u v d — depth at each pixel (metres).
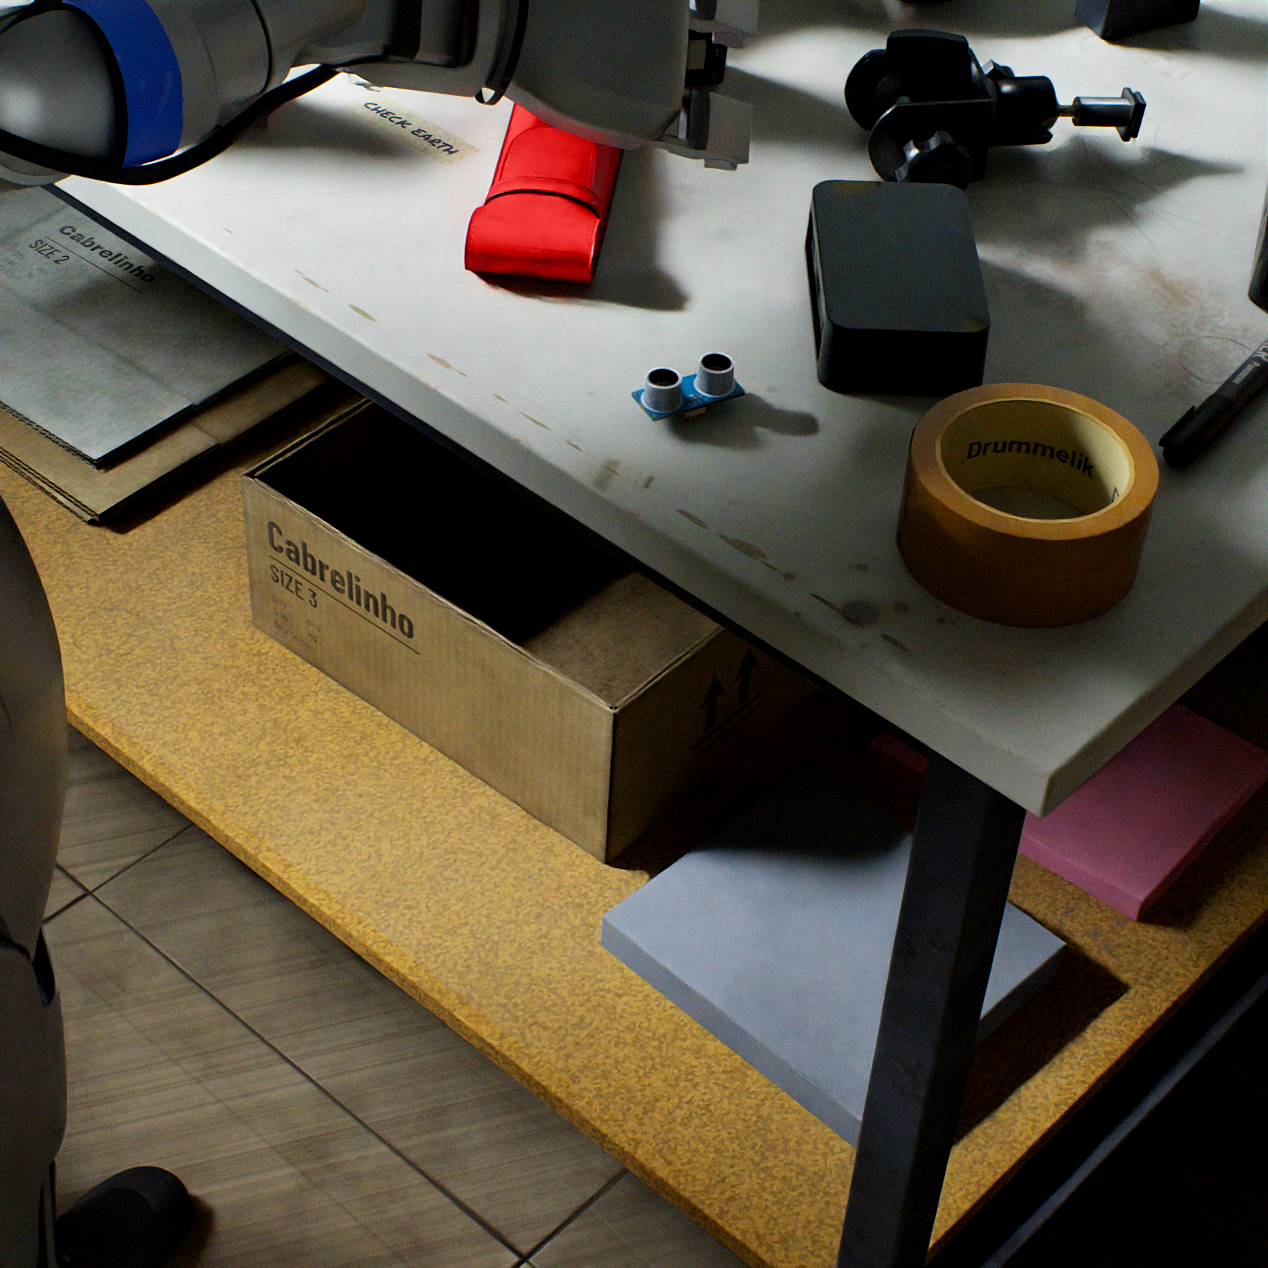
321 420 2.003
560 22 1.064
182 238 1.212
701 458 1.099
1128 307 1.198
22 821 1.306
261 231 1.209
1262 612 1.065
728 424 1.117
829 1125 1.524
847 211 1.181
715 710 1.688
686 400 1.114
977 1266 1.481
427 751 1.742
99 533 1.891
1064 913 1.662
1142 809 1.707
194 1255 1.657
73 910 1.866
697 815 1.711
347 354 1.162
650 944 1.587
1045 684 1.005
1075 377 1.155
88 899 1.875
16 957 1.358
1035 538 0.996
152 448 1.941
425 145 1.270
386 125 1.282
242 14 0.986
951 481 1.020
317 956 1.846
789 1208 1.483
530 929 1.630
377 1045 1.790
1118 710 0.996
